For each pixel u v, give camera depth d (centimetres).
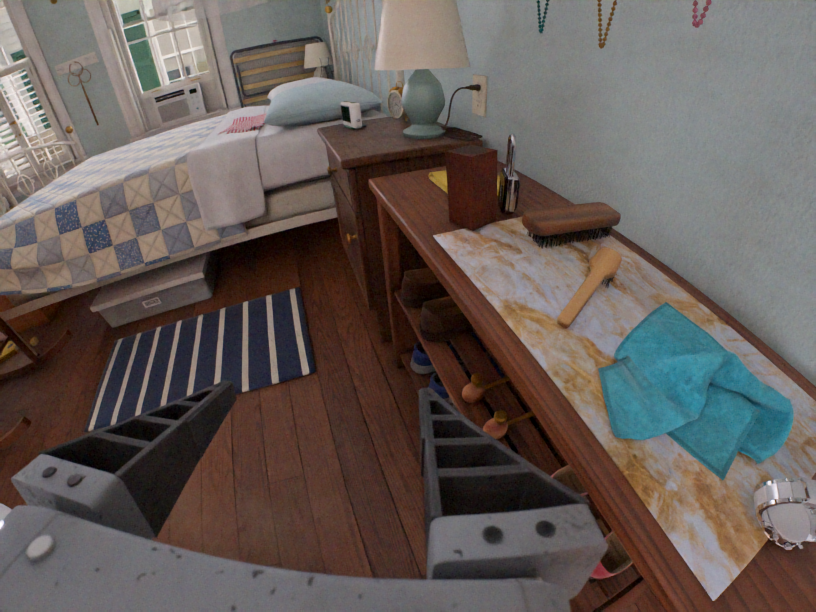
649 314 34.3
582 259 43.6
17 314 100.3
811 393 23.2
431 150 77.6
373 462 85.0
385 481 80.7
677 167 39.1
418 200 60.5
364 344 118.0
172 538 66.6
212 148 106.0
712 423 22.9
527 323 35.1
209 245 120.1
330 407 98.9
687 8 28.0
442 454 10.0
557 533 6.1
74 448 8.1
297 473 82.8
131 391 102.8
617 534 19.8
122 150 163.2
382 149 76.8
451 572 5.9
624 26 37.5
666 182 41.7
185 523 70.1
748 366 27.1
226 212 115.3
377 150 76.4
